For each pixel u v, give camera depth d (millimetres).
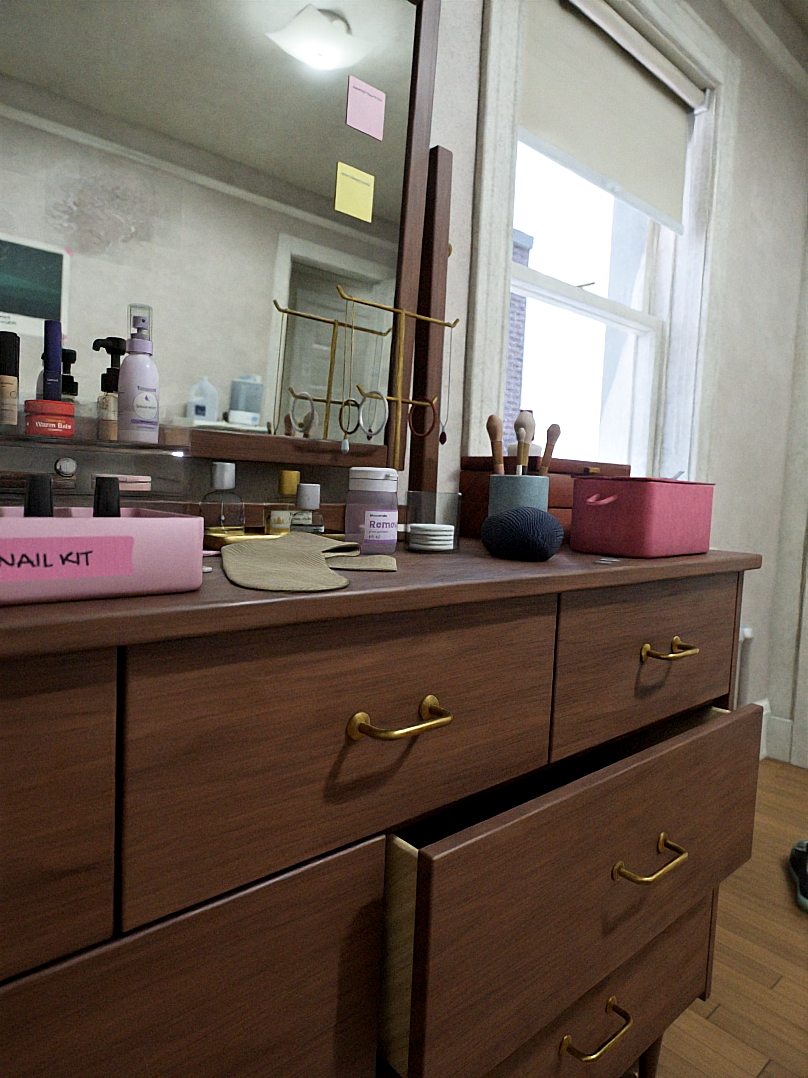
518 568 678
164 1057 448
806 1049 1148
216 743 454
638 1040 902
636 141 1726
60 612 371
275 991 503
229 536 715
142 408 664
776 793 2151
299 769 501
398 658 558
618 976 851
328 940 533
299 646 492
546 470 881
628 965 866
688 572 844
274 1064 508
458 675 608
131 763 417
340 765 526
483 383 1315
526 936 624
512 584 617
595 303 1741
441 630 589
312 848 515
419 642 572
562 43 1506
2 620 348
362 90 980
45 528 386
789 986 1295
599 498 864
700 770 844
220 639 450
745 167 2017
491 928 588
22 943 384
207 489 973
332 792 523
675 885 824
